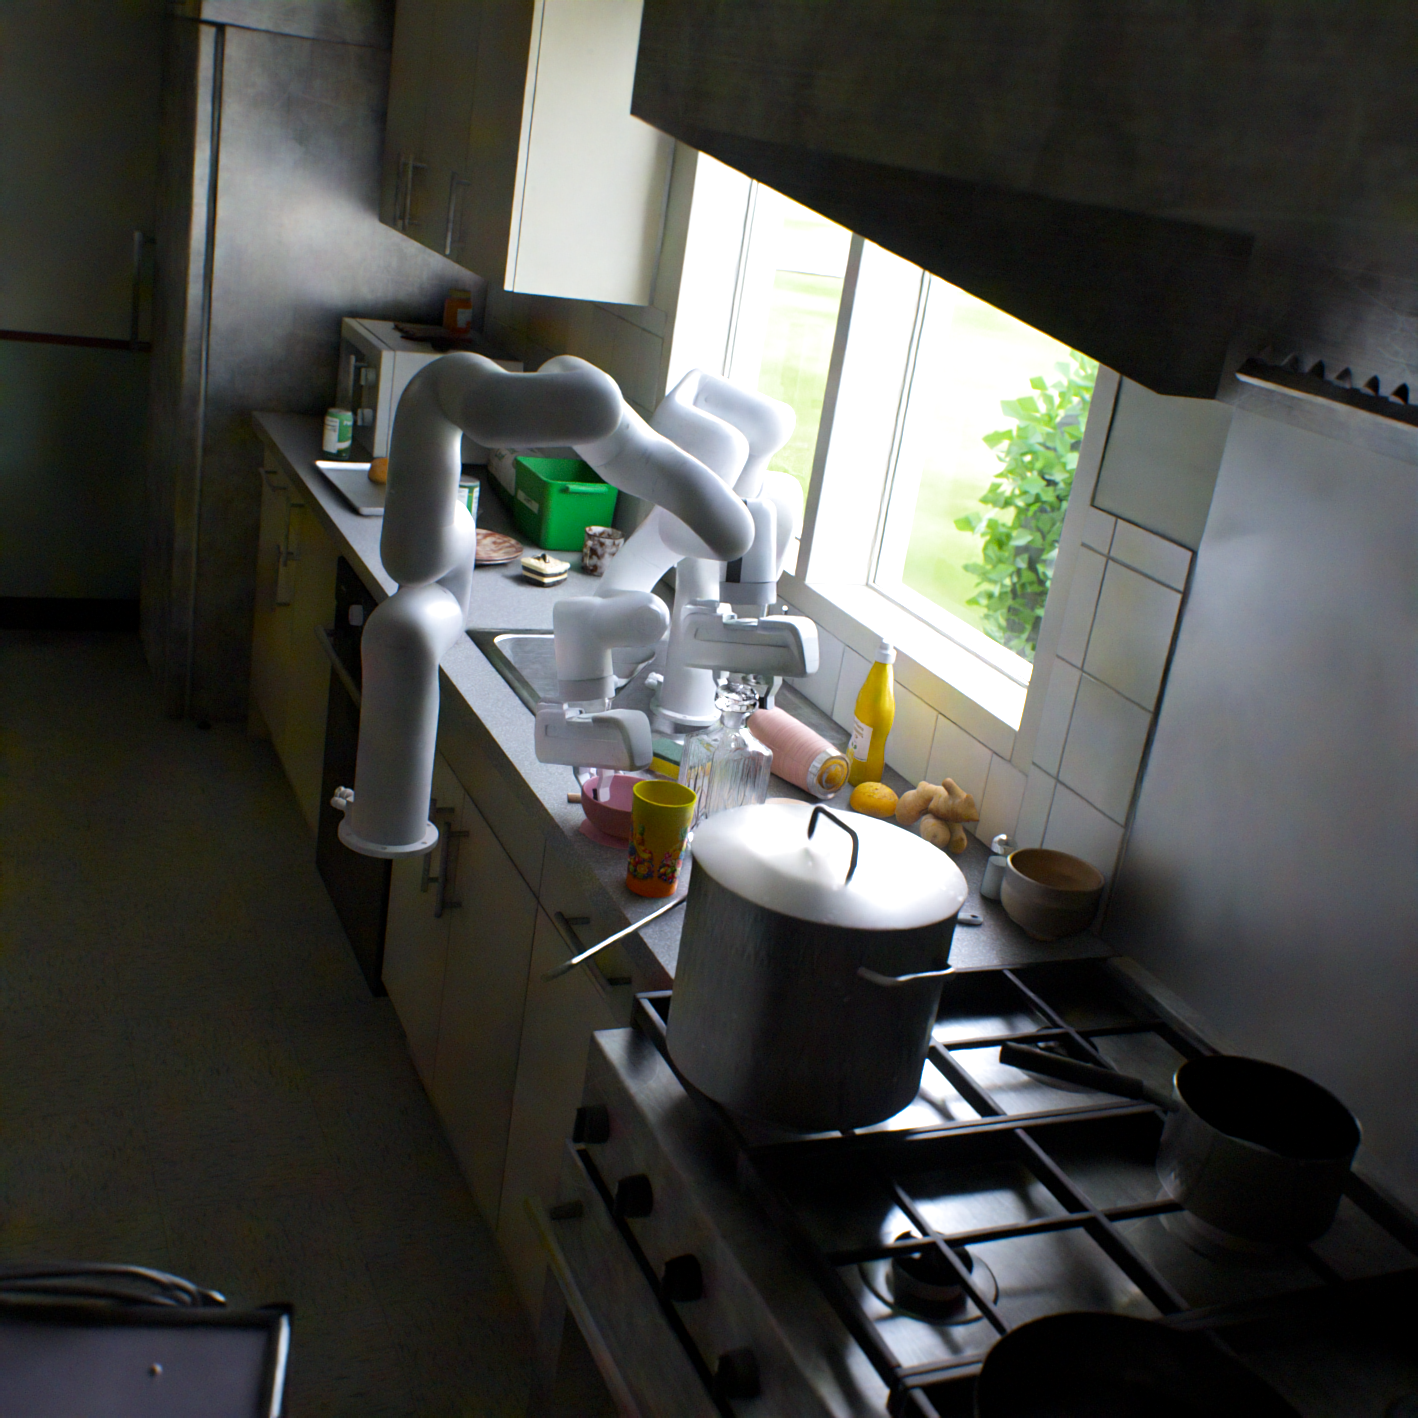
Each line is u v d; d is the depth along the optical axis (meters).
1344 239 0.762
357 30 4.227
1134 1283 1.531
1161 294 1.848
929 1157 1.671
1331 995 1.822
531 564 3.294
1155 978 2.080
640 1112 1.708
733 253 3.427
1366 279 1.725
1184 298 1.862
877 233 1.686
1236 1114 1.735
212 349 4.361
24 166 4.825
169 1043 3.265
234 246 4.293
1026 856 2.191
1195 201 0.852
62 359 5.048
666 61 1.468
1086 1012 2.055
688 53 1.425
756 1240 1.538
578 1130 1.786
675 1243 1.627
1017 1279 1.544
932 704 2.548
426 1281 2.741
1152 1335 1.367
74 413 5.115
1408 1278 1.569
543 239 3.394
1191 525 2.028
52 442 5.120
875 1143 1.640
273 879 3.967
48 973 3.433
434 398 1.967
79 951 3.531
